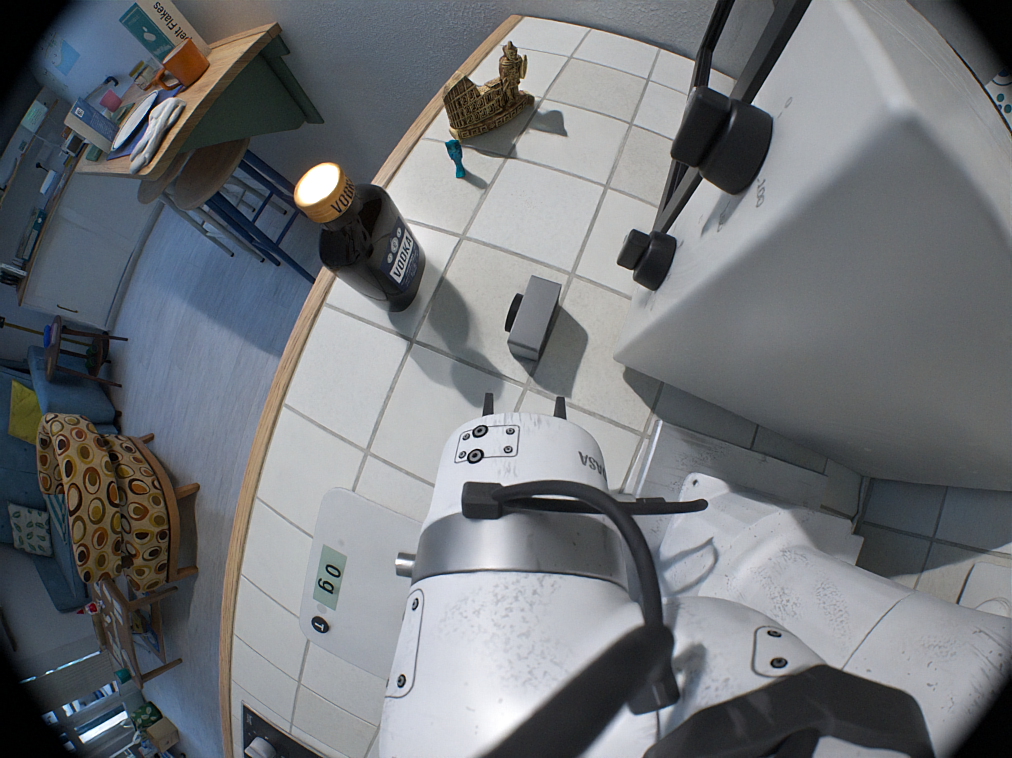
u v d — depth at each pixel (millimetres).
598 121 303
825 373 111
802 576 120
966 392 54
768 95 72
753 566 155
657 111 303
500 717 55
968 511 104
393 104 635
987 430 54
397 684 68
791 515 163
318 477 271
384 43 450
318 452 274
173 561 967
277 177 861
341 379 281
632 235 161
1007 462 50
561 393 270
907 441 113
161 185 673
